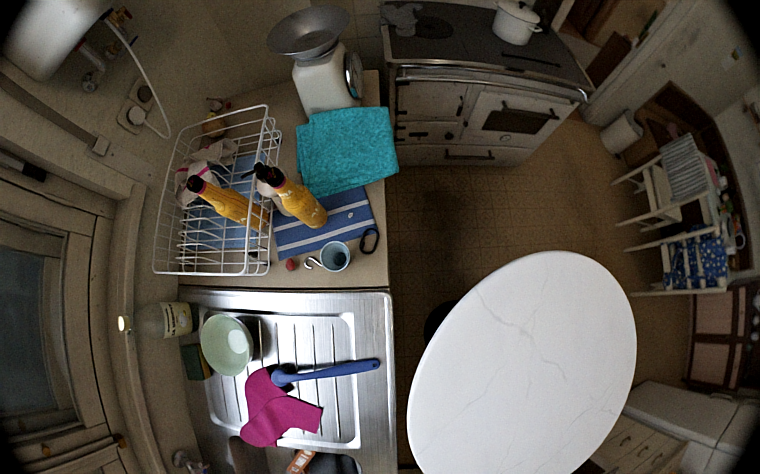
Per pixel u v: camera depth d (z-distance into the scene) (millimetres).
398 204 1452
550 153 1482
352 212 523
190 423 435
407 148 1220
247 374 469
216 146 534
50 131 128
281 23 380
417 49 675
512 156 1262
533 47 678
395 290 1353
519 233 1379
